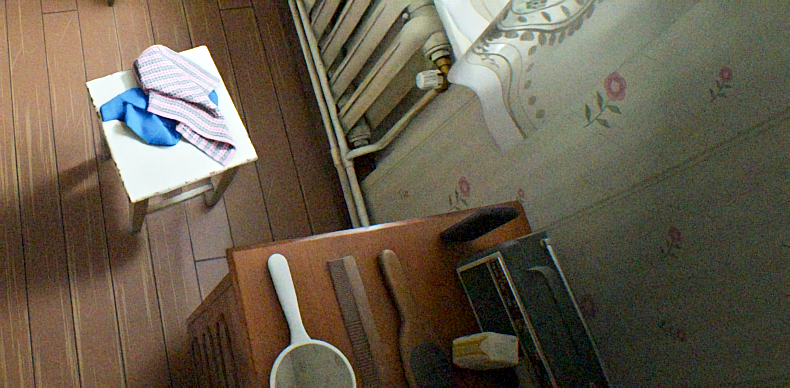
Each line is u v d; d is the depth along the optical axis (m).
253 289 0.876
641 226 0.799
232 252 0.898
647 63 0.767
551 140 0.965
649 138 0.775
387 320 0.863
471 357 0.784
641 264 0.803
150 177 1.412
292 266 0.892
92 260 1.740
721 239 0.677
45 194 1.816
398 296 0.861
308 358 0.828
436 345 0.831
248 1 2.130
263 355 0.838
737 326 0.657
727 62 0.653
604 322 0.877
